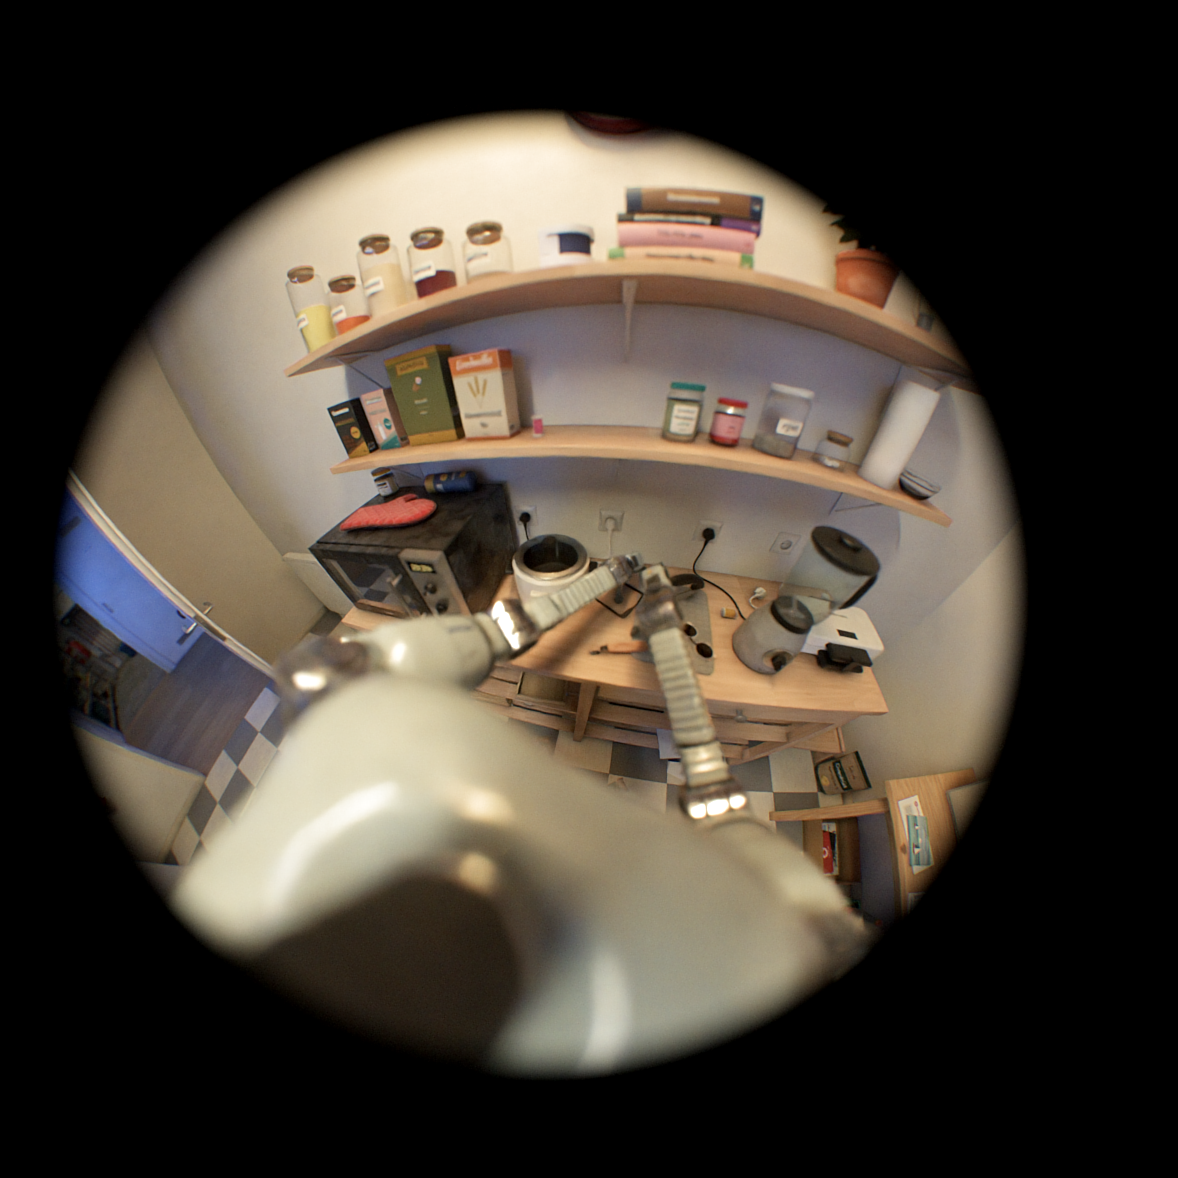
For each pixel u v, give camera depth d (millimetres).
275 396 682
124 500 579
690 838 84
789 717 551
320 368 495
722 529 716
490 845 76
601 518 802
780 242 196
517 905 61
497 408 498
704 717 335
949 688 439
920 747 499
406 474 786
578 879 64
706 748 313
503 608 403
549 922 59
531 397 593
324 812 72
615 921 52
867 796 668
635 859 71
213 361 550
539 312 438
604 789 107
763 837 157
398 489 805
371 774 87
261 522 1392
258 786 83
